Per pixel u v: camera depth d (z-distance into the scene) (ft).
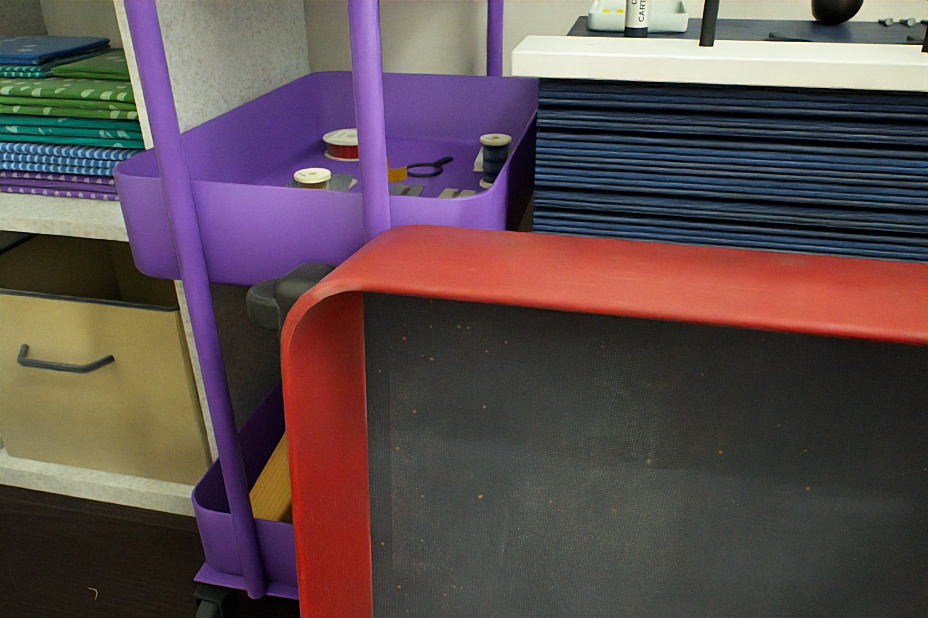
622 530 1.586
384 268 1.183
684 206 1.613
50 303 2.543
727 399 1.427
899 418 1.366
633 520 1.571
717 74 1.443
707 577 1.581
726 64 1.431
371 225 1.521
